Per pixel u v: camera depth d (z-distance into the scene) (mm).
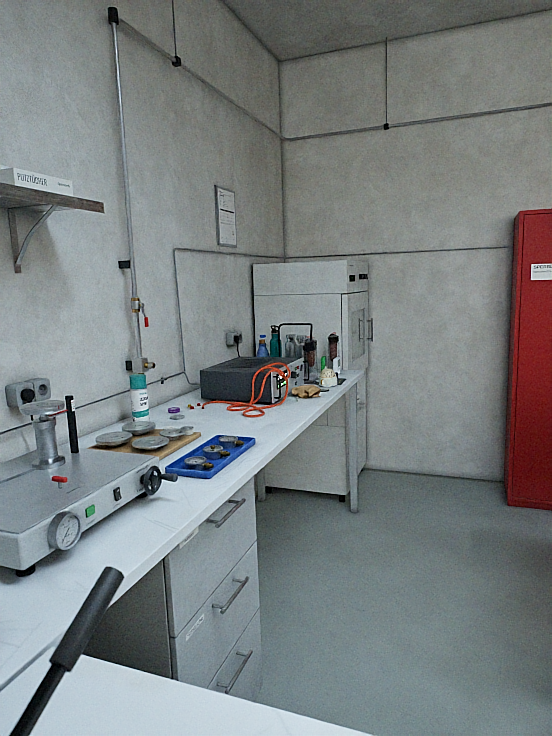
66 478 1154
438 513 3196
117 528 1186
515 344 3092
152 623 1241
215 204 2873
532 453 3160
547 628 2131
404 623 2192
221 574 1445
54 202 1439
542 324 3024
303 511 3287
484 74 3284
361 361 3594
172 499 1336
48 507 1065
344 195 3714
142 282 2264
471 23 3243
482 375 3588
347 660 1990
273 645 2086
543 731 1654
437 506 3294
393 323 3742
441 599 2346
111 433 1793
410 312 3687
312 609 2306
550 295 2984
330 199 3753
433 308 3628
